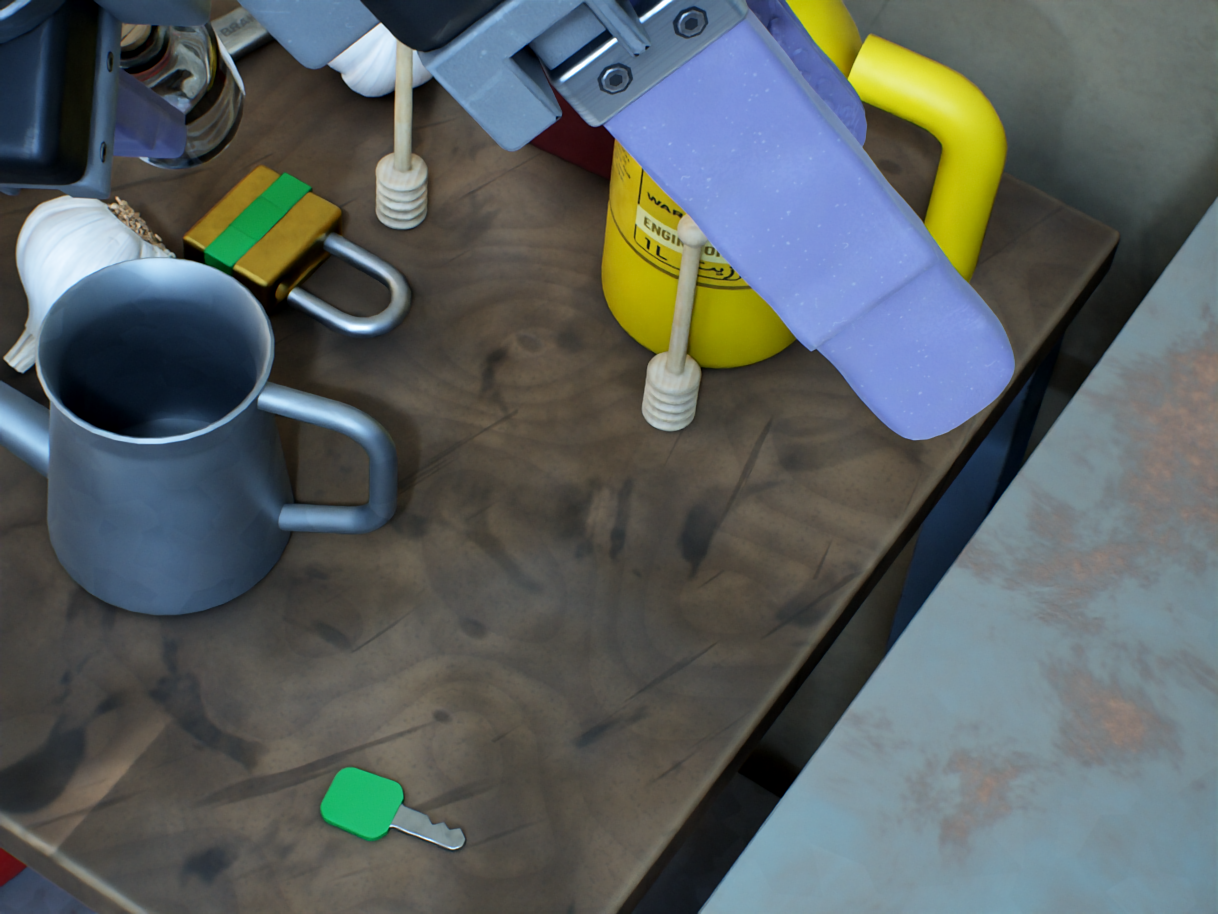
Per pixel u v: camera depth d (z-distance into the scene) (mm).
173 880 908
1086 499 745
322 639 968
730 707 964
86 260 992
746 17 380
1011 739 698
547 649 973
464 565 991
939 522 1267
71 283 993
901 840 679
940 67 940
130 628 965
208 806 925
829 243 408
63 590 972
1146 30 1072
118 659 957
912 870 674
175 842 916
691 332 1031
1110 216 1154
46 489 997
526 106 365
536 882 918
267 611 973
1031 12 1101
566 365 1049
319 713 950
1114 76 1098
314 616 973
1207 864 681
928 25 1139
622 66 376
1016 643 716
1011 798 688
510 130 367
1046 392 1256
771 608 990
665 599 989
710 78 383
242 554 958
